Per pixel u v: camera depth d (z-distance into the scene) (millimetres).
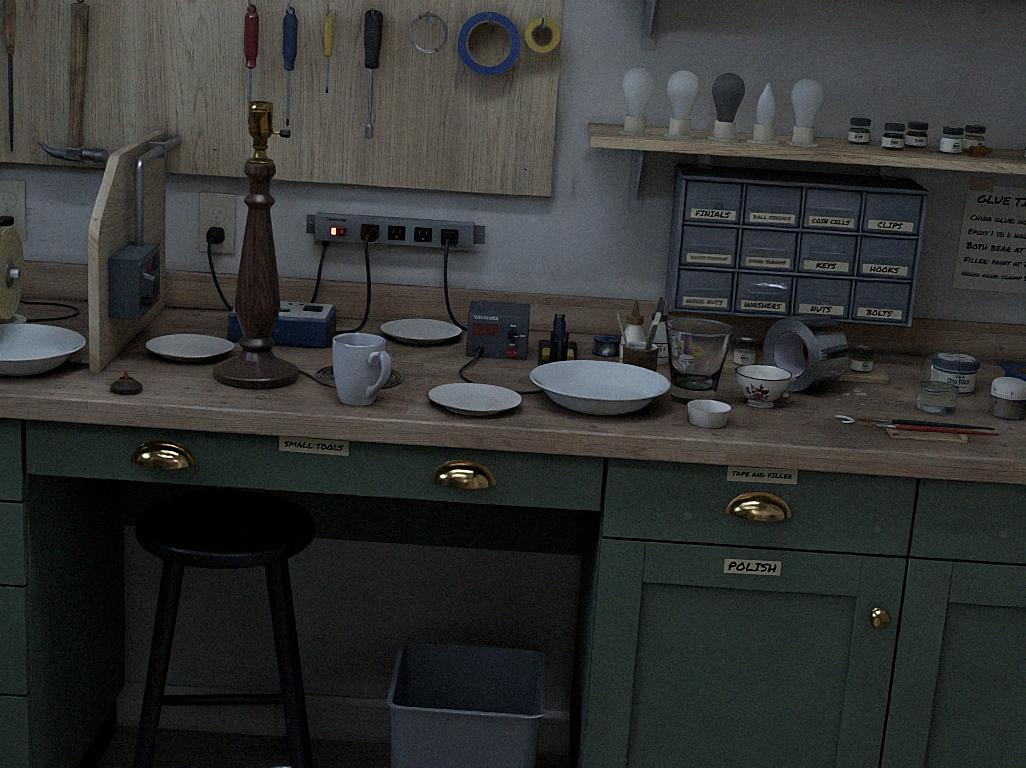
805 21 2994
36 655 2738
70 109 3003
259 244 2628
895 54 3006
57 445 2589
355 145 3043
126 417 2546
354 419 2537
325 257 3135
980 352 3131
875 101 3030
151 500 3243
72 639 2957
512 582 3306
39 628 2745
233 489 3232
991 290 3118
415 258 3131
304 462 2587
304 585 3318
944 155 2894
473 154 3043
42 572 2741
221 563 2714
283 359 2833
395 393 2675
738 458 2539
